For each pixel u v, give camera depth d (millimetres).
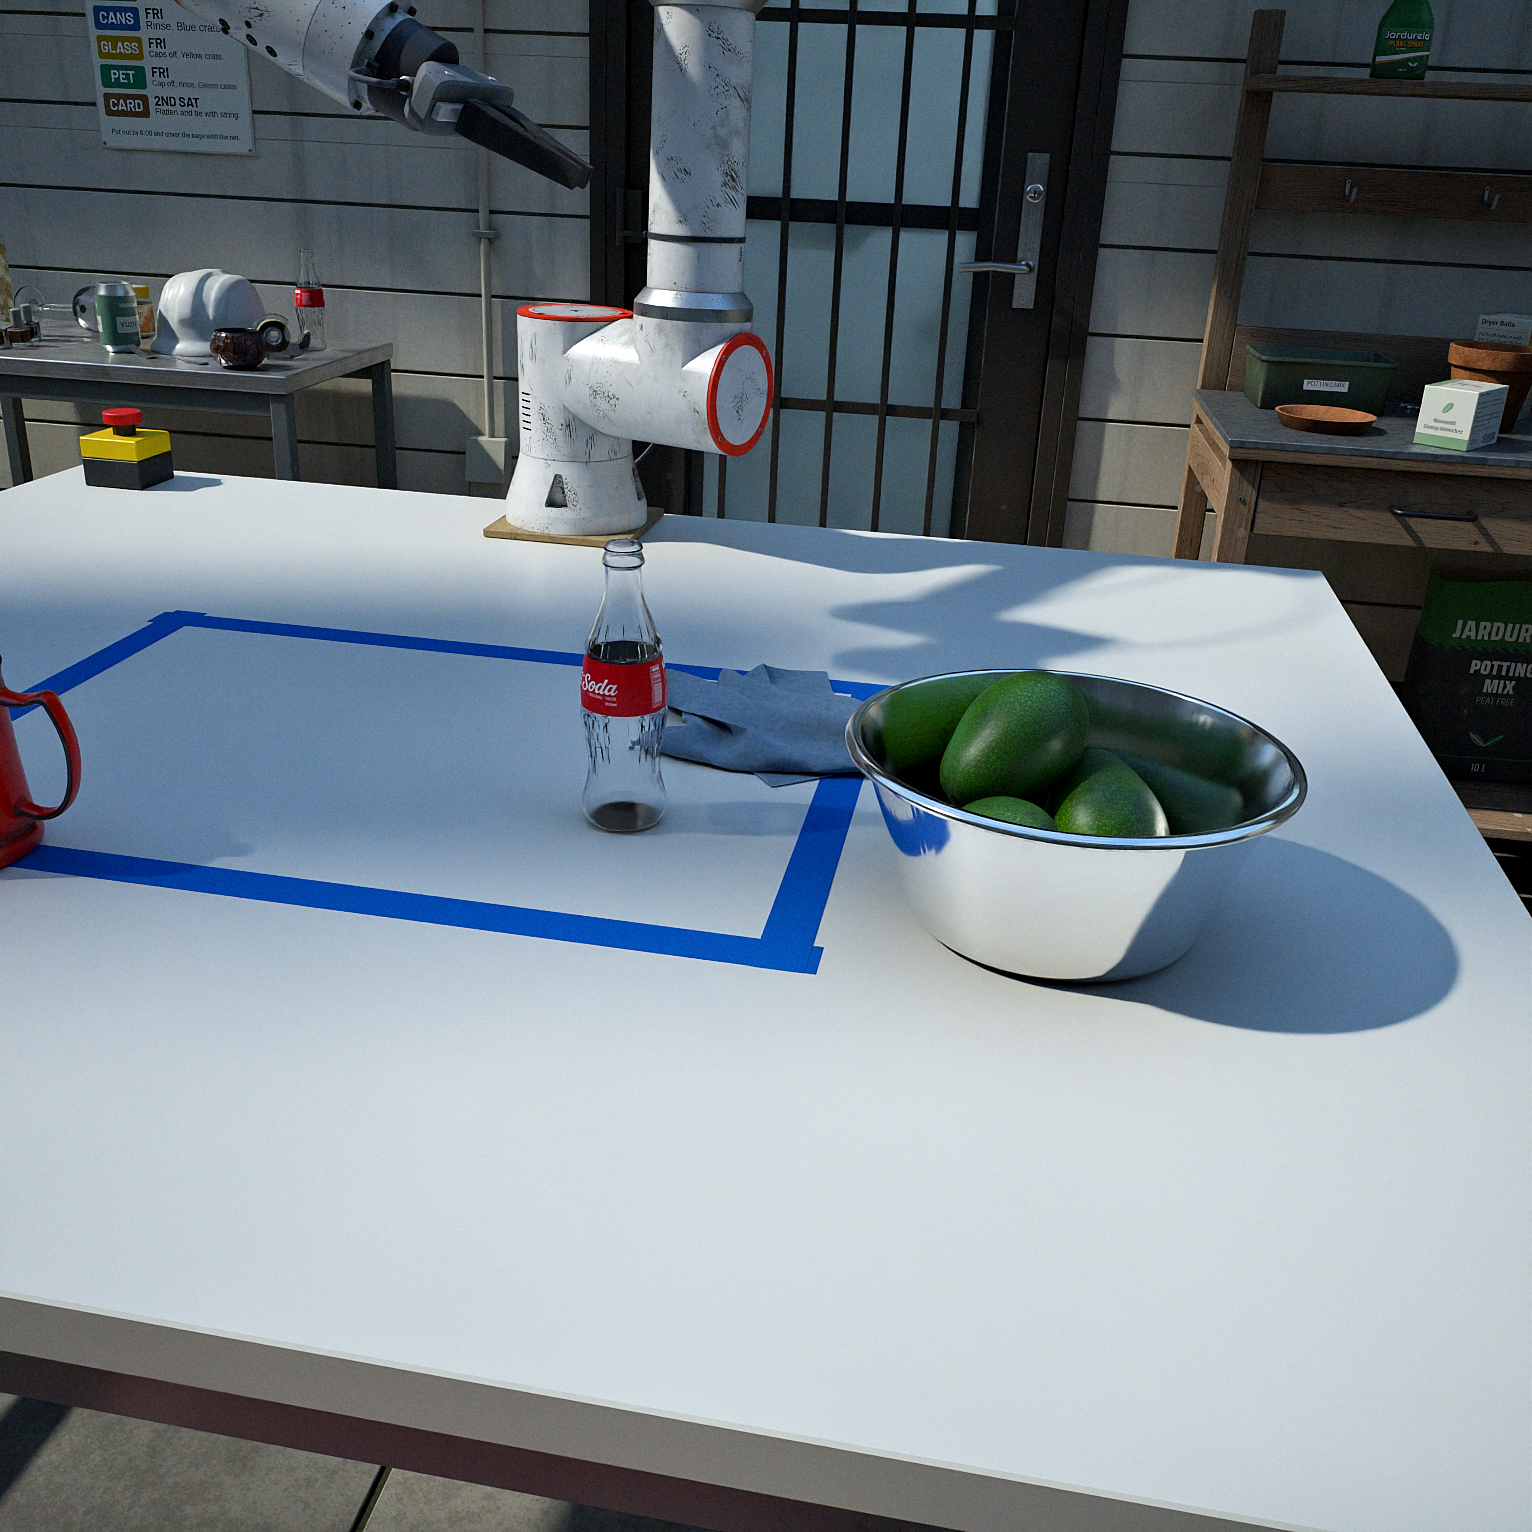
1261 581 1489
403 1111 637
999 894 722
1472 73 2425
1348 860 906
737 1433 491
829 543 1553
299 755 984
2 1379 563
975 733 821
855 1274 558
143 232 2862
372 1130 625
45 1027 683
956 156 2593
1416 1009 750
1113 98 2506
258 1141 615
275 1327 521
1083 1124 650
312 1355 514
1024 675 838
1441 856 917
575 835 891
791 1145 628
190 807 904
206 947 754
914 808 728
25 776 844
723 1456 496
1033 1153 630
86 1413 1474
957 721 877
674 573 1423
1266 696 1174
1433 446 2178
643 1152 619
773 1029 708
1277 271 2582
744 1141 629
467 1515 1386
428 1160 608
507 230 2756
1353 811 974
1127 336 2668
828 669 1187
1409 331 2586
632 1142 625
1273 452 2165
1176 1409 505
